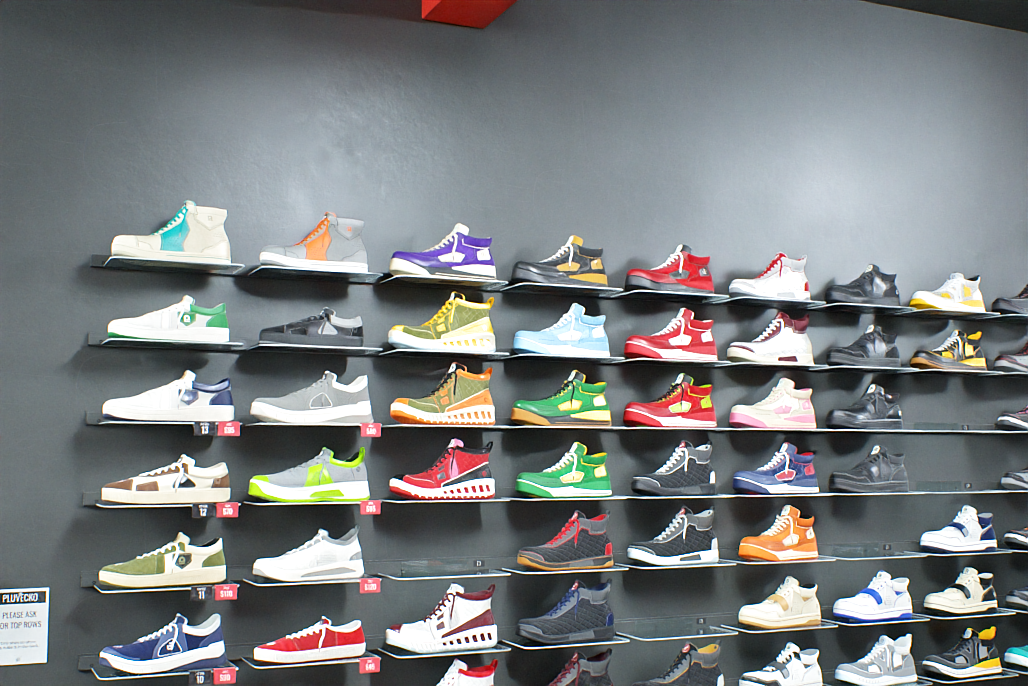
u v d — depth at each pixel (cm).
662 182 393.9
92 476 312.9
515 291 366.1
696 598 383.4
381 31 358.5
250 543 327.7
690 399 374.9
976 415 439.4
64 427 311.3
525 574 360.1
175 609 318.0
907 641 402.5
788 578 385.7
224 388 317.0
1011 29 466.3
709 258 383.0
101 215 320.3
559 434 369.4
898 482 402.9
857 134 429.7
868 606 392.3
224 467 315.1
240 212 335.7
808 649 389.1
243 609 325.2
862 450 416.5
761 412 383.3
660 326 388.0
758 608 375.9
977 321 444.2
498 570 356.6
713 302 394.9
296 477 320.2
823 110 424.4
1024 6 443.5
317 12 350.9
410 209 356.7
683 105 400.3
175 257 312.9
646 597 376.1
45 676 303.6
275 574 315.0
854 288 403.3
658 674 375.1
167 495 305.1
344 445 341.3
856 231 425.1
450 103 365.4
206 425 307.8
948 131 447.8
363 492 329.3
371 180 352.5
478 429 358.5
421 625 331.9
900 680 395.1
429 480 334.9
